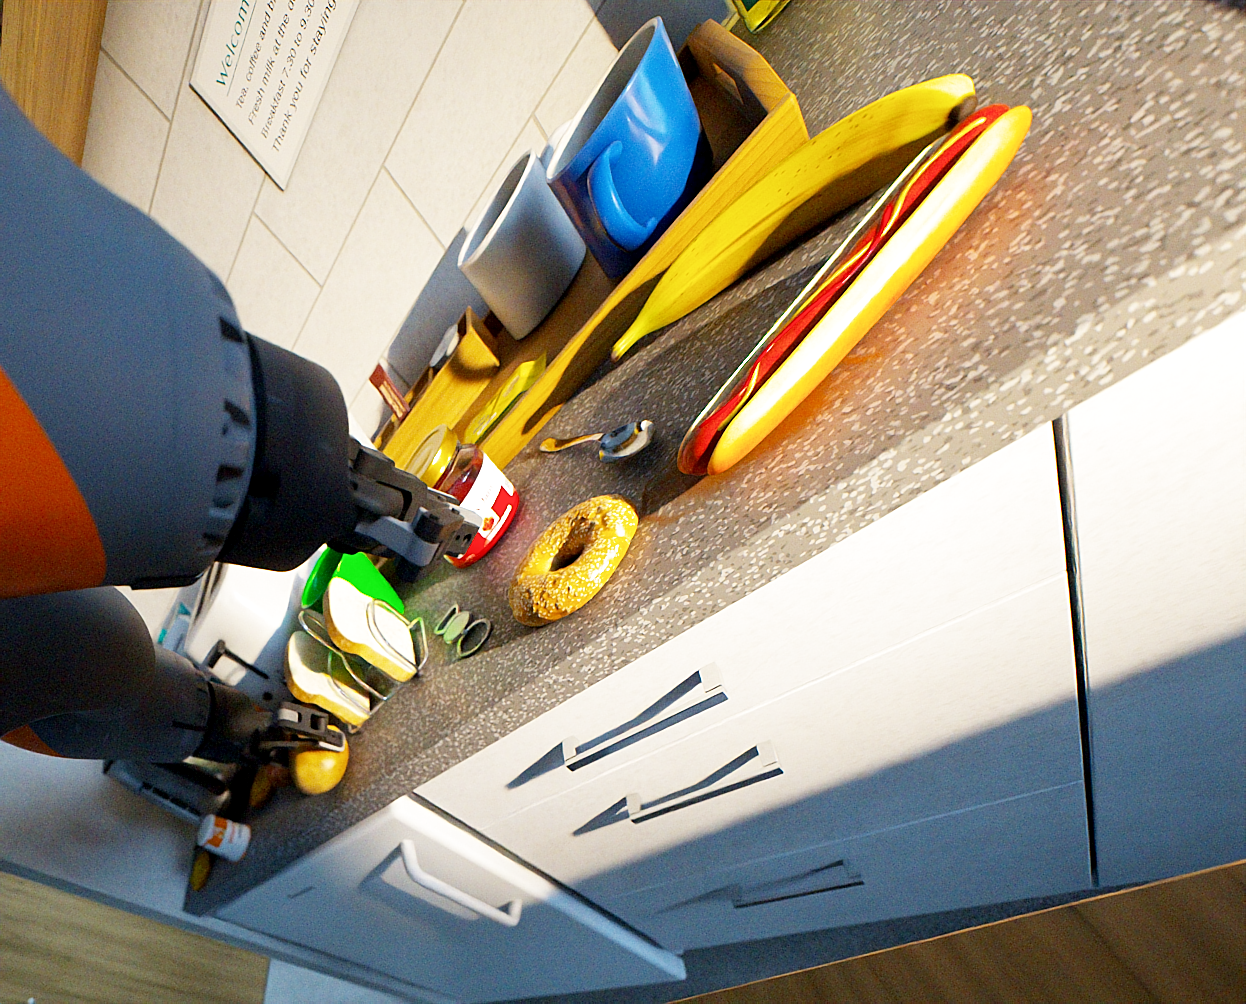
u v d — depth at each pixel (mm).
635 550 325
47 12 332
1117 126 185
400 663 483
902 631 317
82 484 149
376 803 539
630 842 578
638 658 339
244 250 540
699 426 276
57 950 1872
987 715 362
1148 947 197
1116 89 188
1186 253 164
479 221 464
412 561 223
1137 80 183
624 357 383
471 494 419
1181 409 209
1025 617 297
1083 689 336
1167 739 355
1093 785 404
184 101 457
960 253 219
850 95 284
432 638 497
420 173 478
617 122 326
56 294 122
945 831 482
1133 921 202
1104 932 207
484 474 415
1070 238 189
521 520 433
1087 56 198
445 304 557
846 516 248
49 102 384
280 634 627
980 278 211
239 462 172
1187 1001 187
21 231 113
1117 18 192
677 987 957
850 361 246
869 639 325
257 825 747
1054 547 263
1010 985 224
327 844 664
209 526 184
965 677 338
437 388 544
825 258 271
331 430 192
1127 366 187
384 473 225
